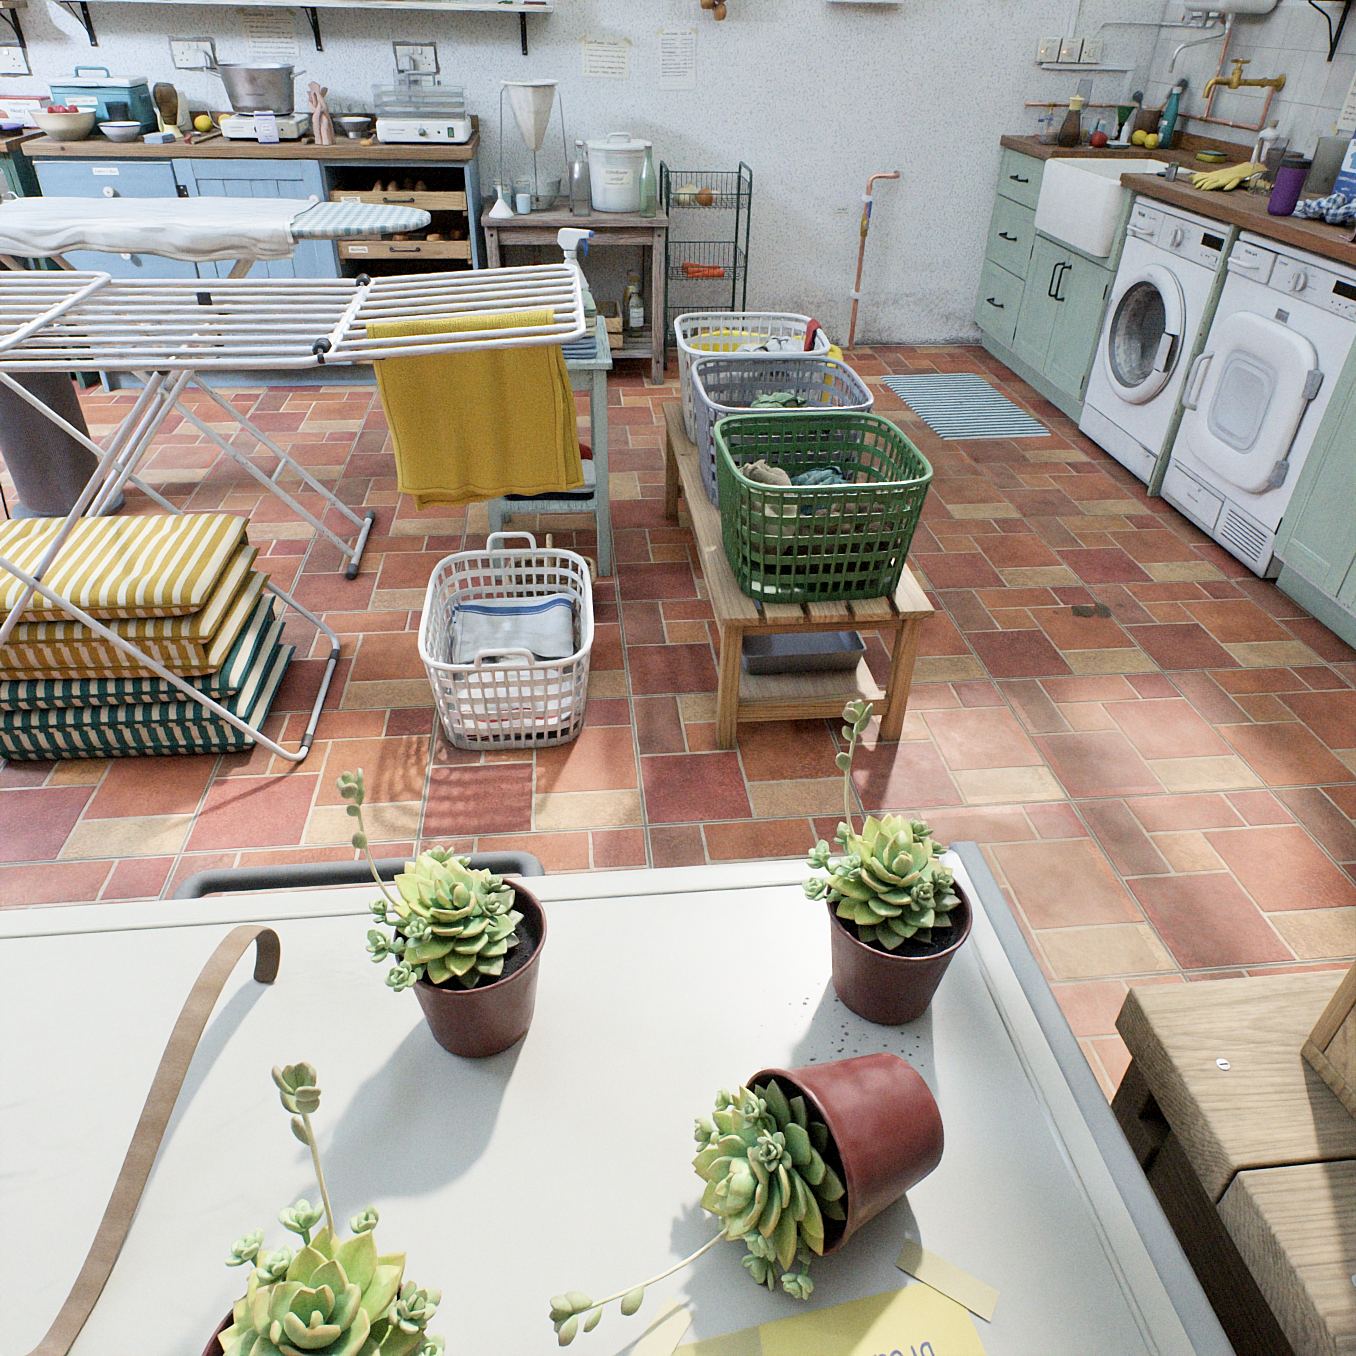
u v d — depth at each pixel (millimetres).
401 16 3879
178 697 2069
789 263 4564
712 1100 589
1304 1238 496
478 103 4072
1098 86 4291
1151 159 3960
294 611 2661
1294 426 2716
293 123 3662
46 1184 539
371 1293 403
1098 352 3727
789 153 4305
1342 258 2490
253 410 3906
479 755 2178
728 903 717
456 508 3211
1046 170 3918
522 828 1992
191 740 2126
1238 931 1811
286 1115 575
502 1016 586
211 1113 575
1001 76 4228
